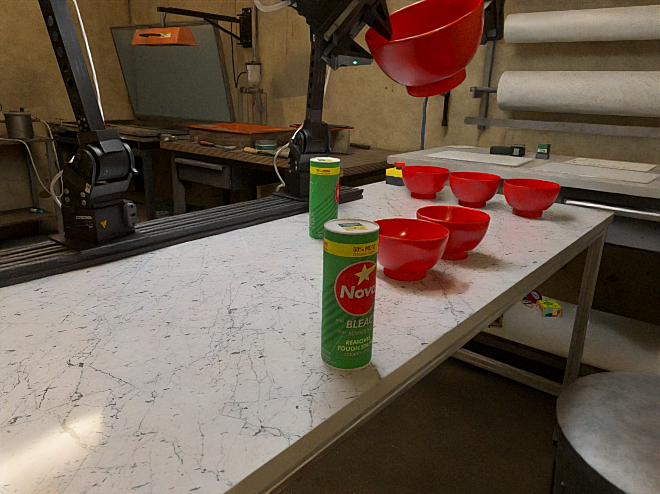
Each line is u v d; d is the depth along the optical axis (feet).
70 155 13.096
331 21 2.111
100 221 3.180
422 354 2.289
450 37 1.953
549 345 6.303
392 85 9.318
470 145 8.674
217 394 1.912
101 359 2.128
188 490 1.464
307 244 3.714
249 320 2.509
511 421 6.133
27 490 1.450
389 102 9.432
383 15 2.187
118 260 3.280
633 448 2.723
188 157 9.625
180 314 2.553
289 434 1.706
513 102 7.482
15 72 11.749
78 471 1.524
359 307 2.015
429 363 2.479
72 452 1.600
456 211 3.704
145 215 11.830
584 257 7.959
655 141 7.067
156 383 1.971
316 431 1.760
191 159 9.586
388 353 2.238
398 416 6.161
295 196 4.701
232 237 3.829
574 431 2.920
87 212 3.156
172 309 2.605
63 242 3.216
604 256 7.782
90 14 12.779
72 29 3.055
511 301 3.229
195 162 9.370
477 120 7.753
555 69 7.625
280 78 10.892
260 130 9.199
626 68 7.085
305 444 1.726
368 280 2.000
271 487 1.696
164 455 1.597
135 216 3.393
